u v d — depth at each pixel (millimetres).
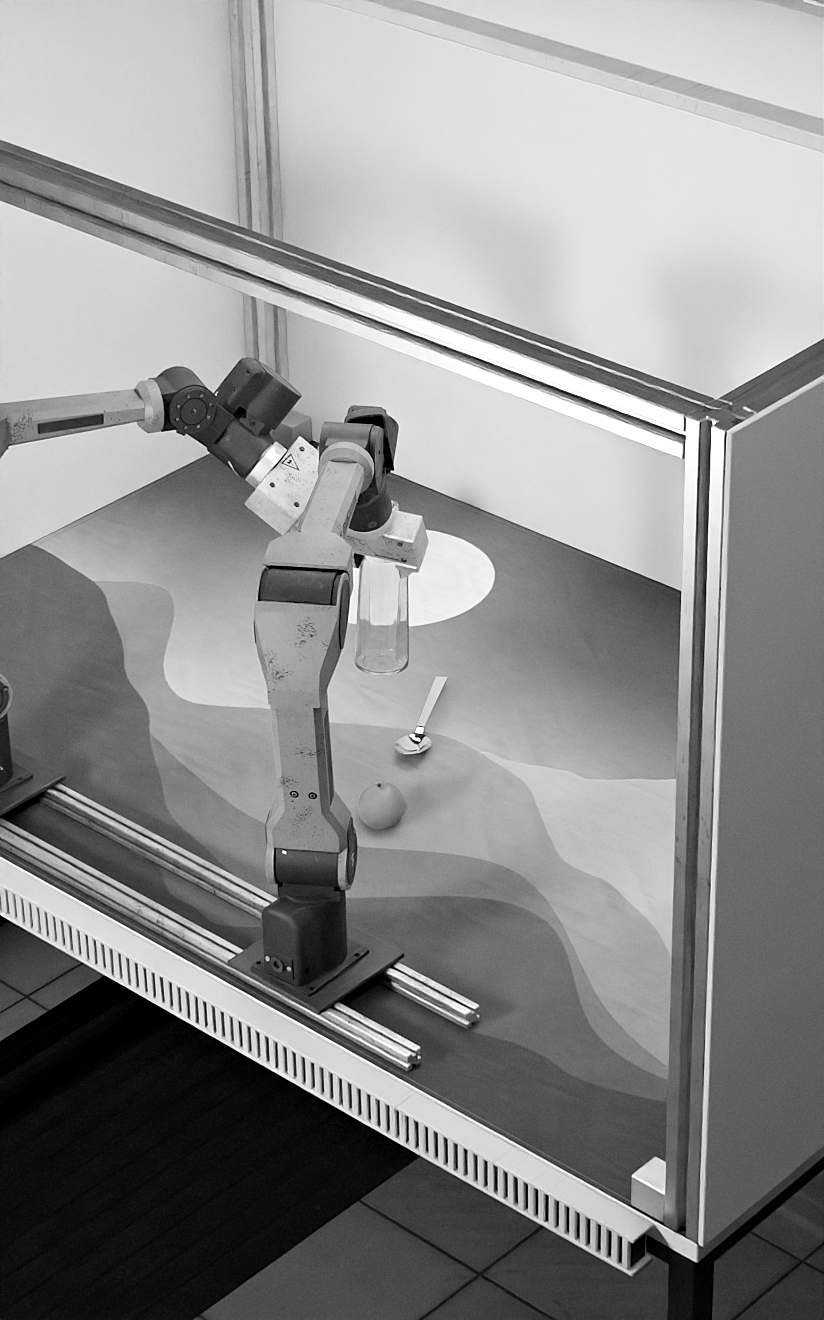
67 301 3950
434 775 3573
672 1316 2988
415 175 3940
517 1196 3015
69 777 3583
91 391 4035
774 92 3508
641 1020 3187
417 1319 4142
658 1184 2921
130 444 4123
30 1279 4213
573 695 3712
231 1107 4504
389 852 3446
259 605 3016
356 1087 3118
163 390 3387
